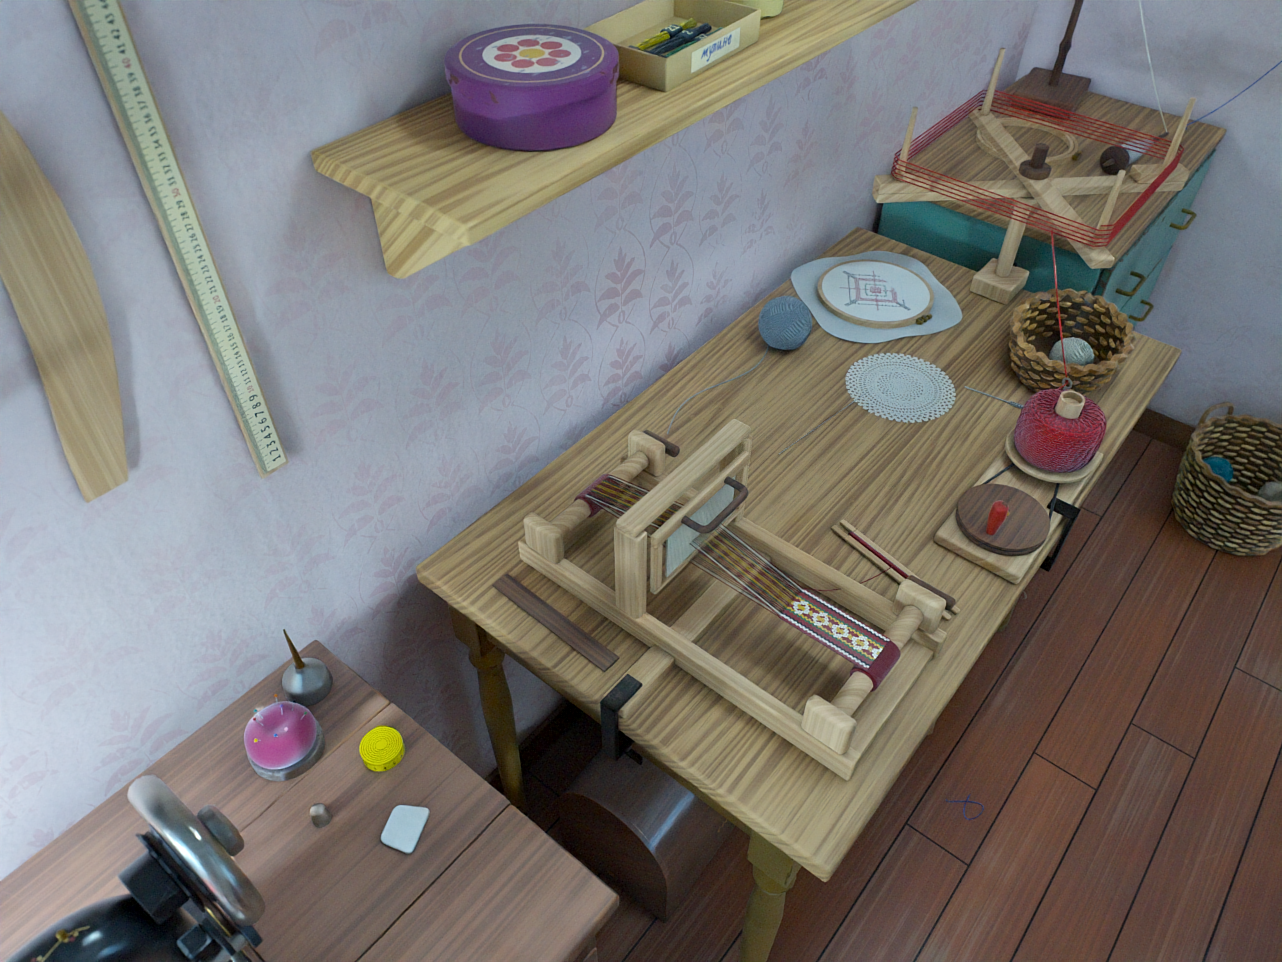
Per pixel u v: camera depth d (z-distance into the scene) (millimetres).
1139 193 1760
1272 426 2209
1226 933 1584
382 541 1149
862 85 1600
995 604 1142
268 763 924
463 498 1240
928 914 1600
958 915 1599
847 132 1637
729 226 1464
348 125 843
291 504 1001
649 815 1445
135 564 880
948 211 1766
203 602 967
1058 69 2002
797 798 961
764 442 1344
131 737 974
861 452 1331
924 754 1813
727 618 1121
